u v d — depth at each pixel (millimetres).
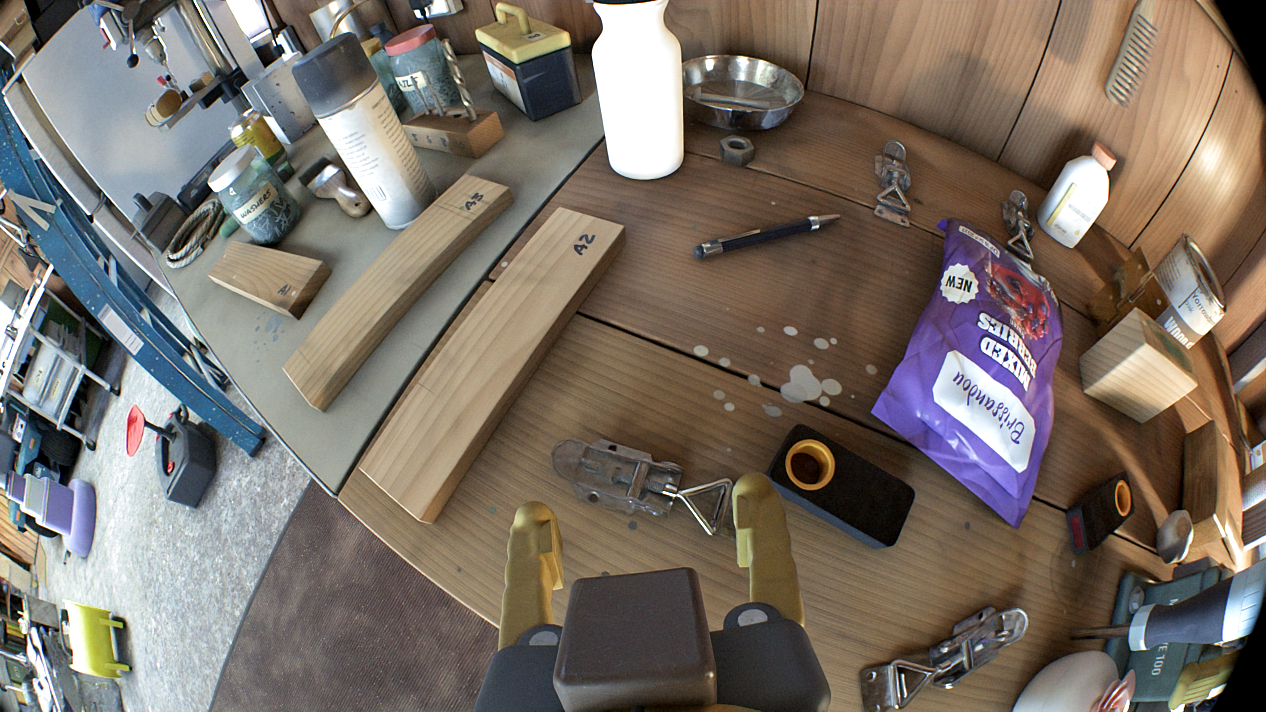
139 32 295
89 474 1430
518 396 290
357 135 295
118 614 944
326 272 379
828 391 261
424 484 246
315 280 368
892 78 372
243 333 369
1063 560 162
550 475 260
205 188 592
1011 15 207
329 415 302
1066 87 217
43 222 375
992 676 142
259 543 1159
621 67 280
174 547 1157
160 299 2121
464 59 631
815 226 320
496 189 375
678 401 273
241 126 451
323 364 304
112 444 1516
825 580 205
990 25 236
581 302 317
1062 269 275
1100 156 190
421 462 254
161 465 1183
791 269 312
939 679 153
